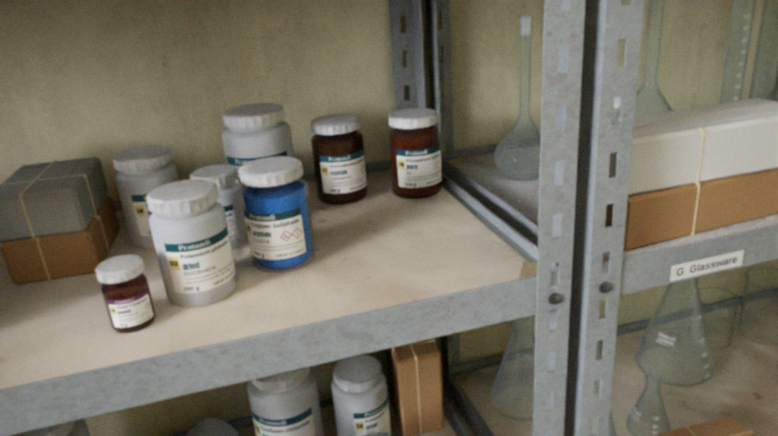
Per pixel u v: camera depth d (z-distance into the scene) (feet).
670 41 3.464
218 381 1.728
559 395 2.121
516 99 3.315
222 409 3.463
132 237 2.424
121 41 2.672
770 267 4.344
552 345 2.031
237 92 2.886
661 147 2.023
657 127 2.095
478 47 3.150
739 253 2.131
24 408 1.593
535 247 2.116
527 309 1.958
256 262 2.189
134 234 2.405
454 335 3.702
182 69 2.782
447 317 1.879
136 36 2.682
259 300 1.978
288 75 2.926
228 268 1.990
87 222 2.211
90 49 2.648
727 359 3.720
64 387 1.604
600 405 2.197
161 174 2.344
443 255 2.190
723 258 2.117
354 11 2.910
